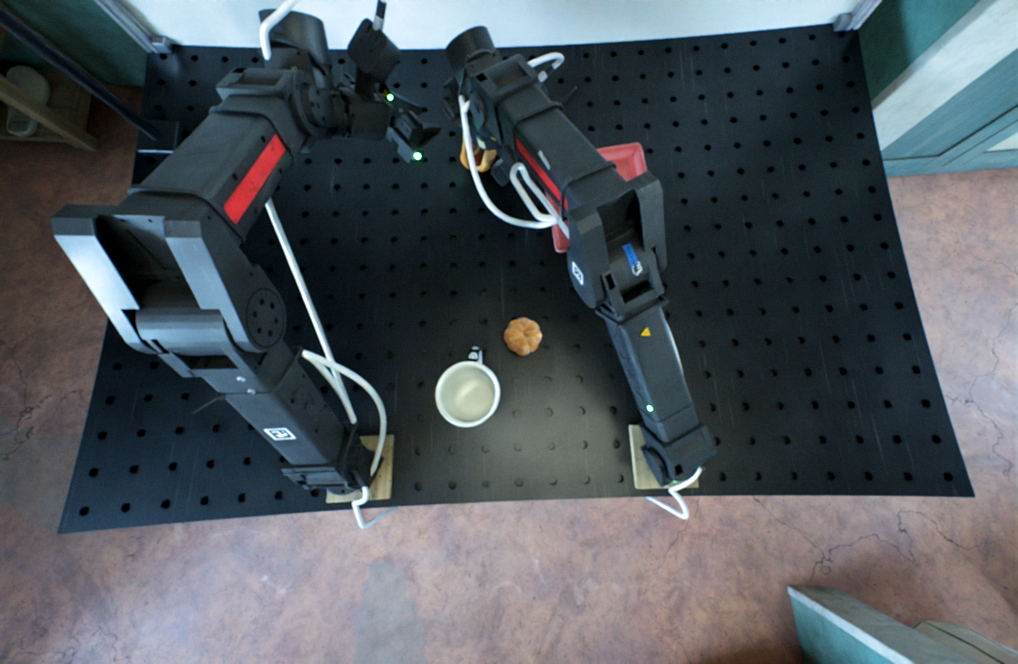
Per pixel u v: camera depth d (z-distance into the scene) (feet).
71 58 5.031
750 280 2.368
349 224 2.457
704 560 4.183
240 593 4.152
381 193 2.501
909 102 2.981
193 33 2.641
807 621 3.907
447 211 2.474
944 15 2.622
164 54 2.705
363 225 2.456
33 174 5.126
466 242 2.430
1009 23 2.493
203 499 2.147
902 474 2.143
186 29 2.620
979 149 4.567
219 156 1.139
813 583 4.146
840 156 2.531
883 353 2.274
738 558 4.188
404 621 4.082
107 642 4.091
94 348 4.683
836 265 2.384
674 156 2.545
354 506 2.041
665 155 2.547
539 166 1.427
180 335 1.071
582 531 4.238
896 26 2.909
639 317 1.441
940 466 2.152
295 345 2.299
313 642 4.054
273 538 4.251
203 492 2.138
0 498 4.369
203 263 0.978
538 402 2.223
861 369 2.256
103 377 2.267
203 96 2.639
